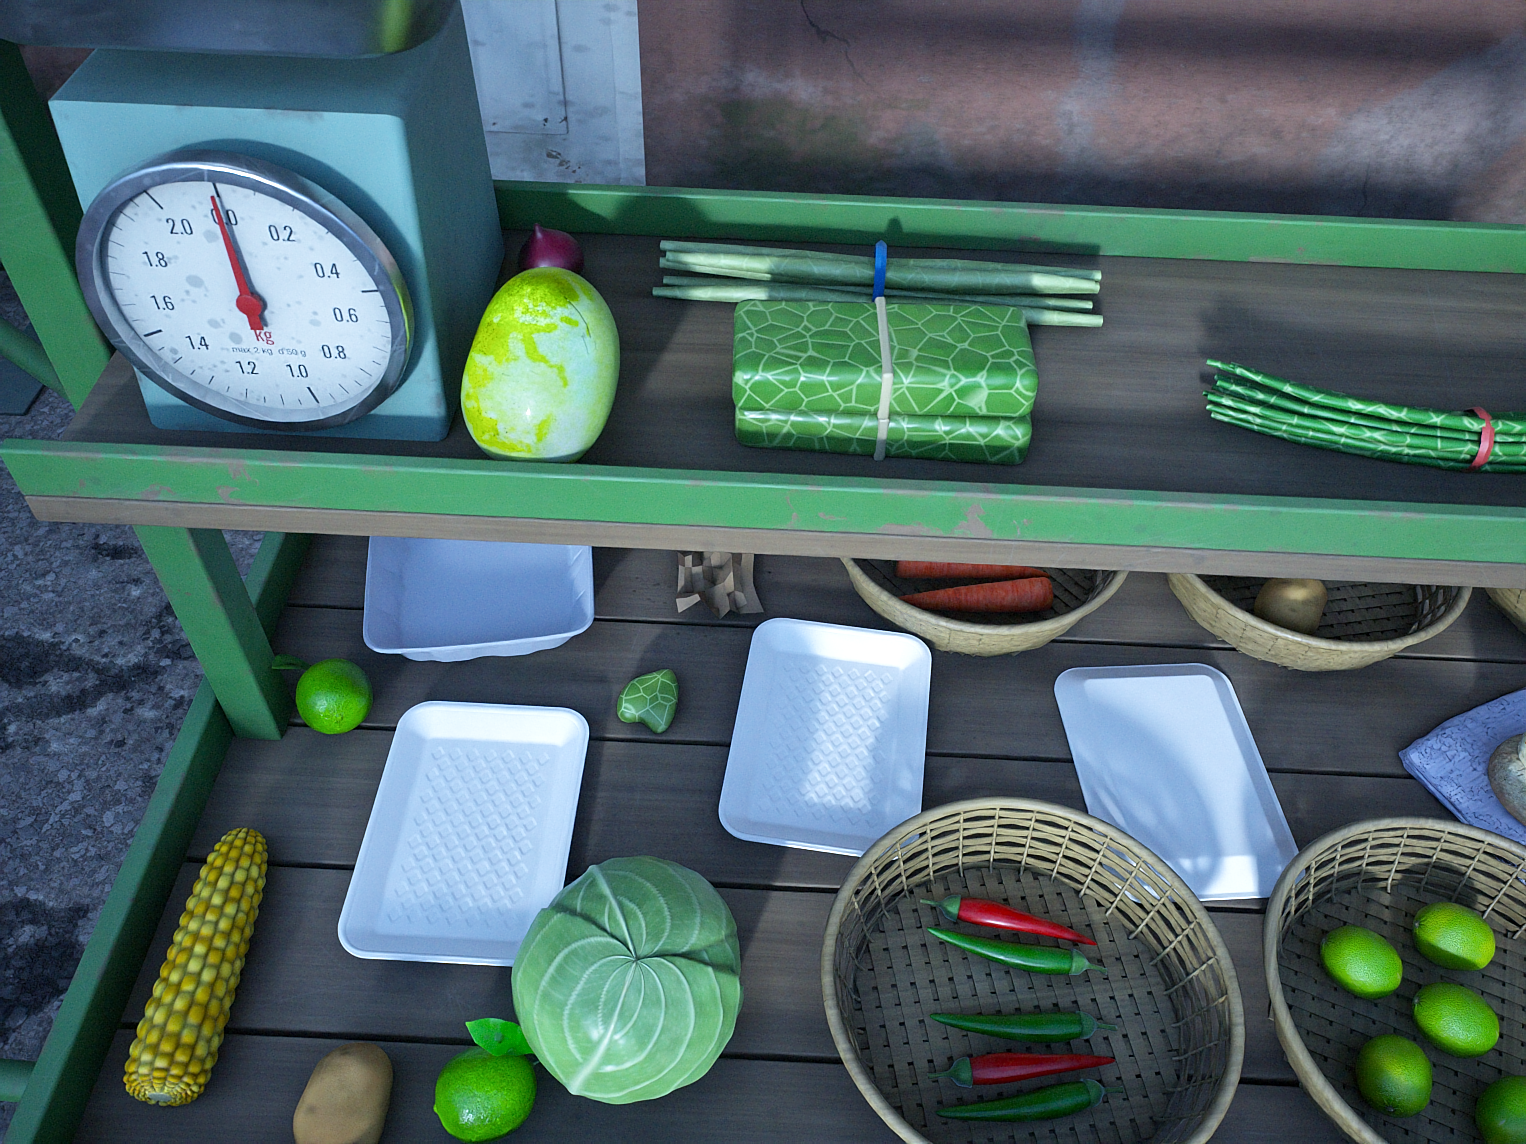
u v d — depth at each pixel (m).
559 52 2.125
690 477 0.584
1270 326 0.726
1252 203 2.200
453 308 0.636
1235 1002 0.769
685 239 0.772
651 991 0.712
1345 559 0.602
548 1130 0.766
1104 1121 0.775
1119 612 1.065
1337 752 0.972
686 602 1.030
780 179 2.202
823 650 1.020
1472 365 0.706
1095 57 2.020
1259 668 1.027
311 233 0.550
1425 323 0.732
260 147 0.547
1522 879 0.898
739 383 0.603
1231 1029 0.760
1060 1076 0.793
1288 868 0.833
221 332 0.592
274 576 1.022
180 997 0.770
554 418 0.582
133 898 0.816
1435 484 0.638
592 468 0.586
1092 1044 0.807
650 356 0.693
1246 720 0.991
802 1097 0.784
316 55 0.507
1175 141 2.121
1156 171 2.163
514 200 0.758
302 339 0.593
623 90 2.160
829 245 0.772
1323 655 0.992
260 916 0.857
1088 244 0.765
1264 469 0.642
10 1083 0.791
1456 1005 0.787
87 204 0.567
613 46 2.103
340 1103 0.734
